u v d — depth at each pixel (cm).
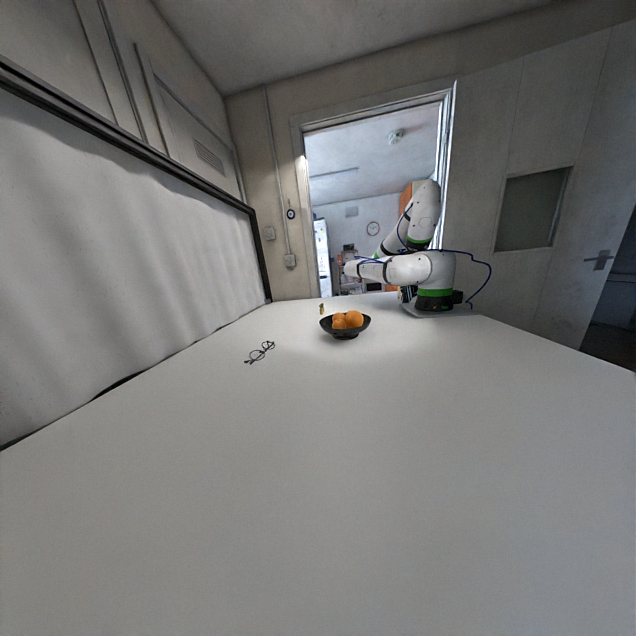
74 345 41.6
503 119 93.6
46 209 38.6
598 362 35.4
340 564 15.2
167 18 78.3
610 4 83.1
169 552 17.0
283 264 147.5
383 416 29.3
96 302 45.7
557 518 16.2
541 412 26.6
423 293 76.1
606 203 92.9
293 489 21.0
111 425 33.8
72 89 50.1
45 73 45.4
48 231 39.0
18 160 35.4
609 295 212.7
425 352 46.8
